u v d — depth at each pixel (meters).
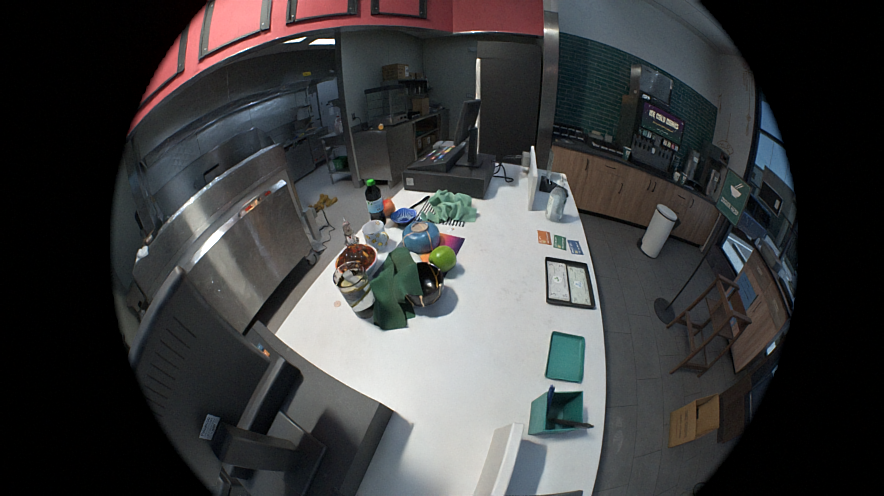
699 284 1.498
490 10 1.383
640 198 2.098
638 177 1.962
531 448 0.299
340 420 0.269
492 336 0.526
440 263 0.644
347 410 0.287
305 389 0.301
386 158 2.814
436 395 0.410
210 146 1.900
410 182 1.096
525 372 0.444
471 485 0.244
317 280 0.662
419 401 0.398
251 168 1.442
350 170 3.058
